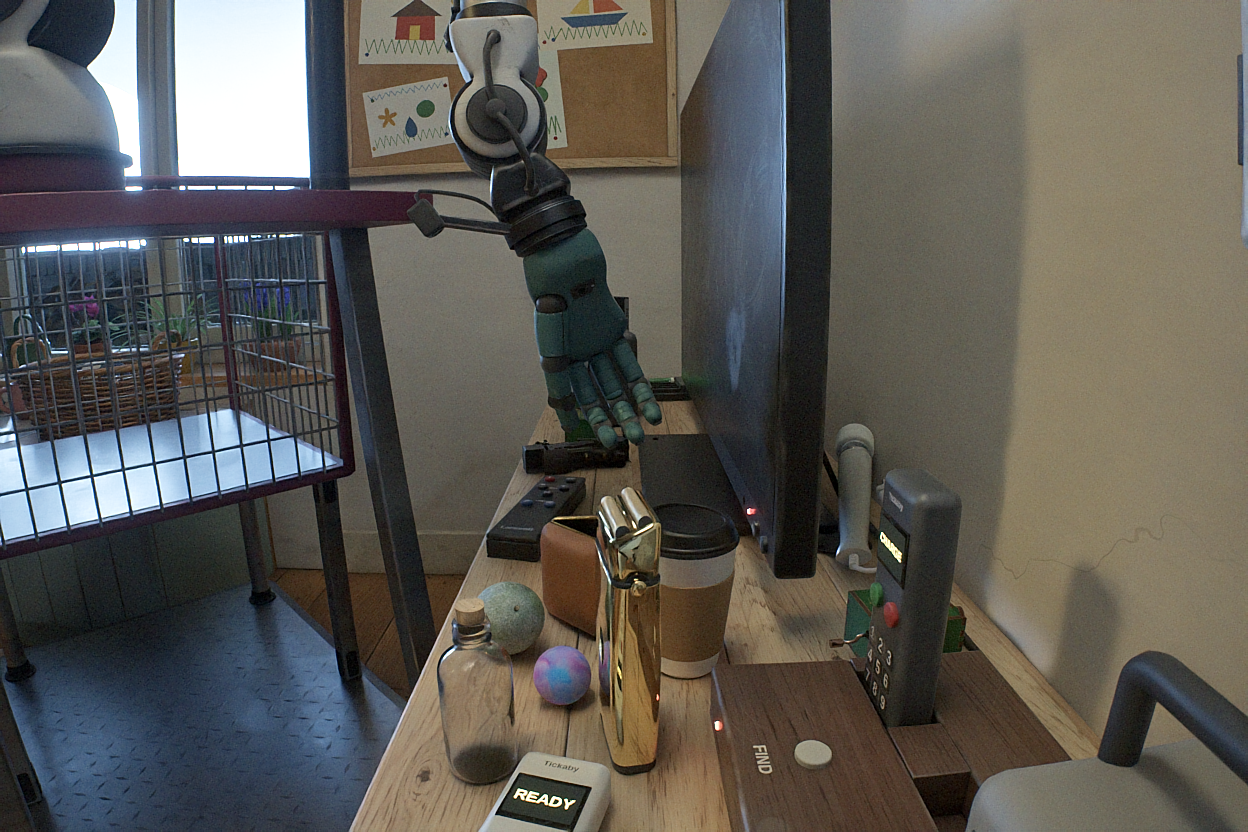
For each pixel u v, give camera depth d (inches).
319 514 38.28
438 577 67.03
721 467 32.89
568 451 34.17
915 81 24.08
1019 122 17.42
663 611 16.78
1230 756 4.80
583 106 58.79
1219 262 10.77
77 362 26.55
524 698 16.67
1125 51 12.73
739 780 11.89
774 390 17.81
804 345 16.78
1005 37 17.61
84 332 66.30
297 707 37.43
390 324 63.44
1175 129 11.57
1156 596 12.48
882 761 12.08
